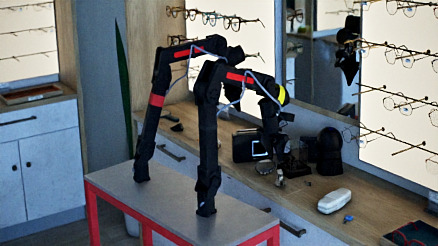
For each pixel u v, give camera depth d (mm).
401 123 2027
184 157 2744
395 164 2079
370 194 2082
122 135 4281
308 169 2269
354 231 1830
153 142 2279
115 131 4243
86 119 4097
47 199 3620
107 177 2346
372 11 2065
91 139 4146
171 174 2357
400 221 1879
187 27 3232
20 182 3500
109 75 4137
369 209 1970
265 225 1923
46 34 3760
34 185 3555
